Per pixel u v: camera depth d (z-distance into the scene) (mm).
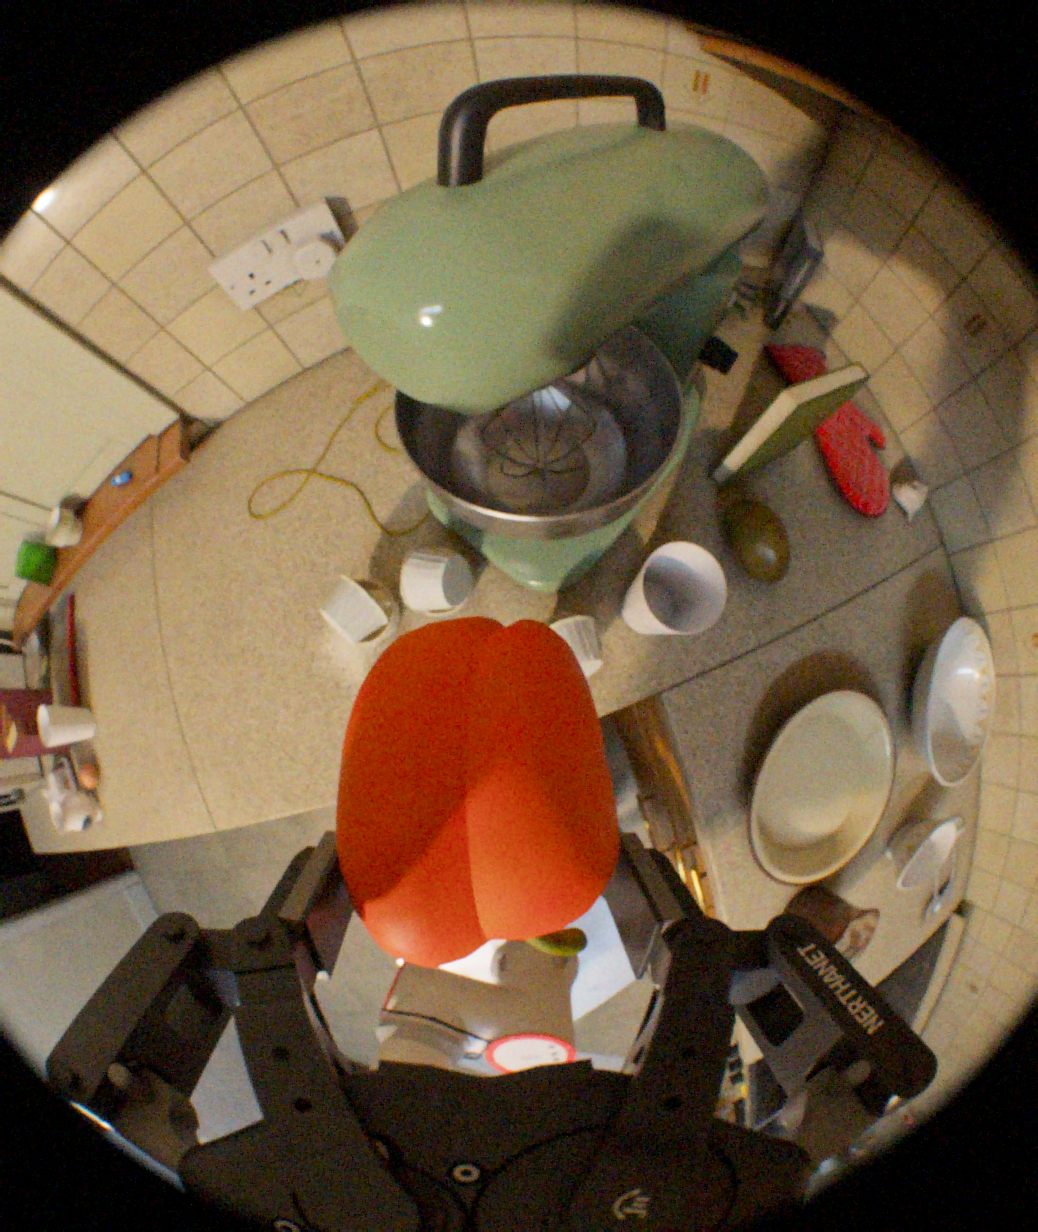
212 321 309
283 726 444
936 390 270
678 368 311
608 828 79
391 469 456
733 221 111
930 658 318
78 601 503
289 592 455
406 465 454
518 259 89
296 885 70
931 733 359
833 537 407
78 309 141
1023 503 183
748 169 87
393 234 82
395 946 68
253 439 480
